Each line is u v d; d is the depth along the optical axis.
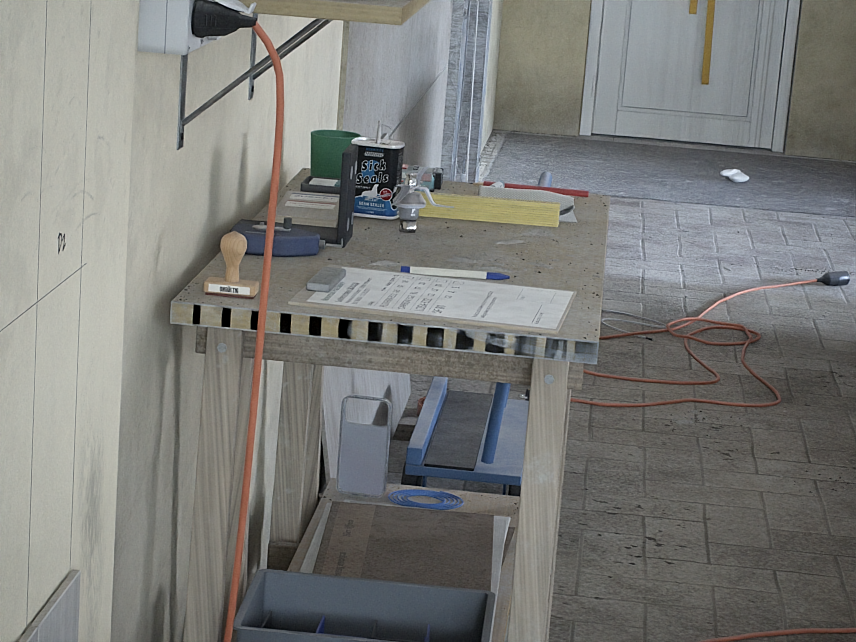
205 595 2.634
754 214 7.730
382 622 2.771
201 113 2.683
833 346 5.803
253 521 3.442
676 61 9.273
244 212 3.075
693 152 9.090
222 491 2.620
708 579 3.922
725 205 7.857
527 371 2.601
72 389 2.027
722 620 3.723
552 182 8.070
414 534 3.280
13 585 1.879
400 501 3.466
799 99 9.182
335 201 3.113
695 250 6.985
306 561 3.136
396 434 4.635
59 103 1.880
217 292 2.521
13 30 1.716
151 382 2.531
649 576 3.914
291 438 3.293
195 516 2.625
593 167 8.494
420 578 3.094
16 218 1.777
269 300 2.521
